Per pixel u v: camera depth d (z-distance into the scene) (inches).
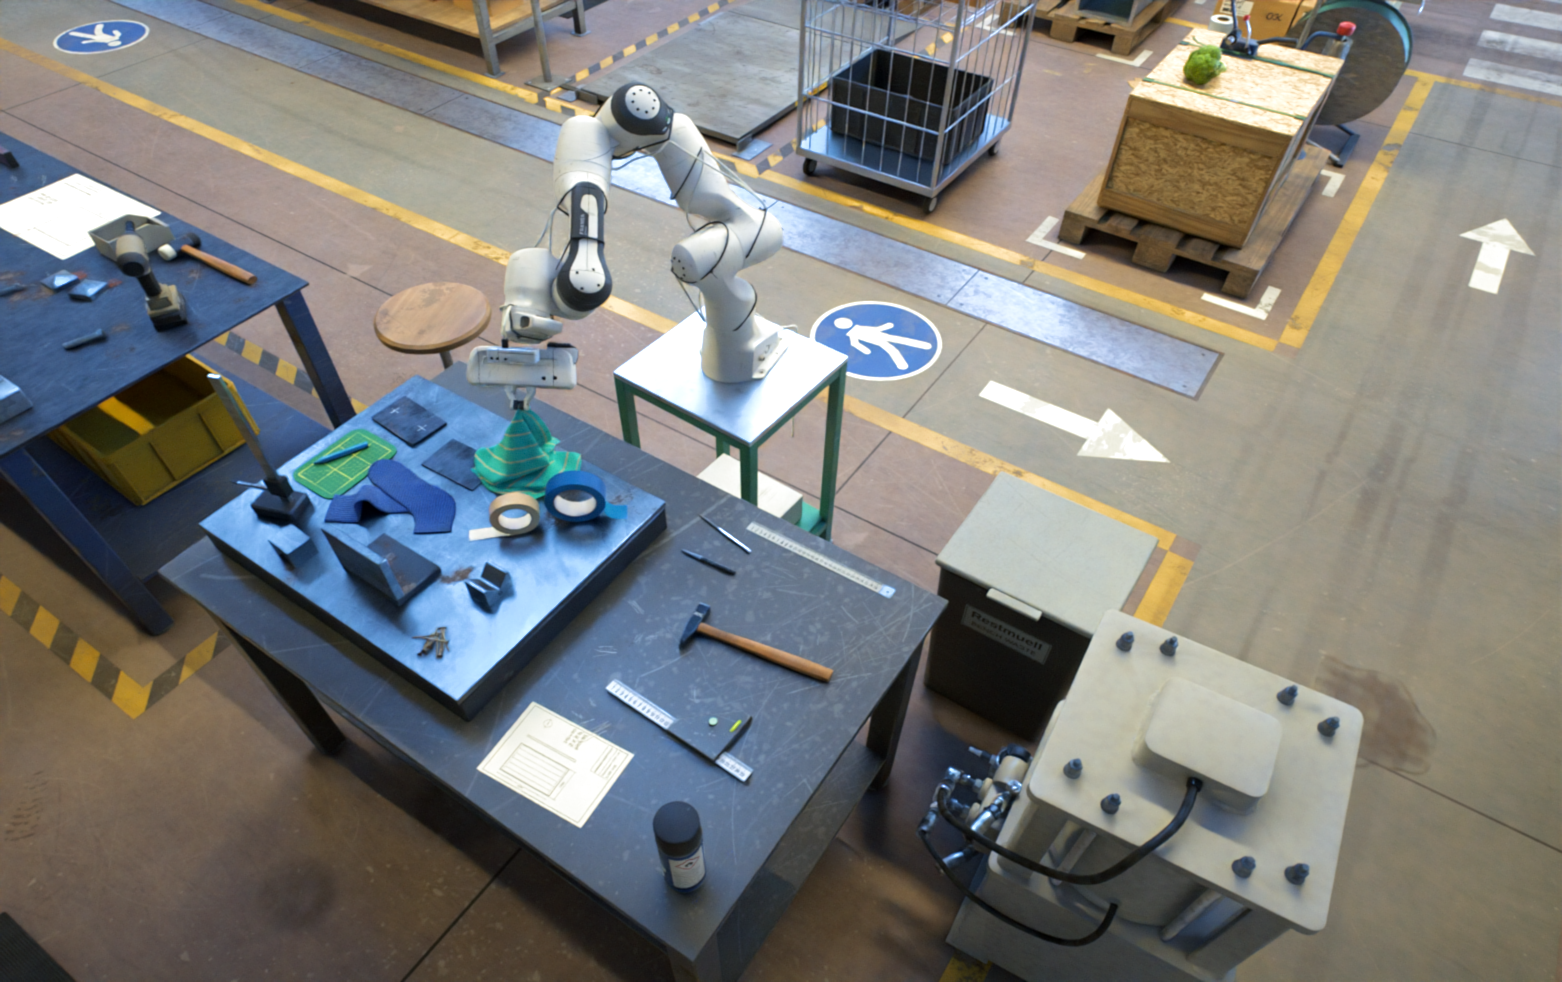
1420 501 120.27
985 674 92.73
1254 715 60.17
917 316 145.70
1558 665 103.81
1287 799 58.74
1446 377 136.93
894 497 120.10
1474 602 109.52
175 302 93.64
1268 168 138.31
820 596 71.38
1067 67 207.91
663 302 147.75
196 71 203.75
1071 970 74.83
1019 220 164.82
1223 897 67.39
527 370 70.24
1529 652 104.92
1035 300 148.79
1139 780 59.52
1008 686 91.86
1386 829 91.05
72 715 98.36
